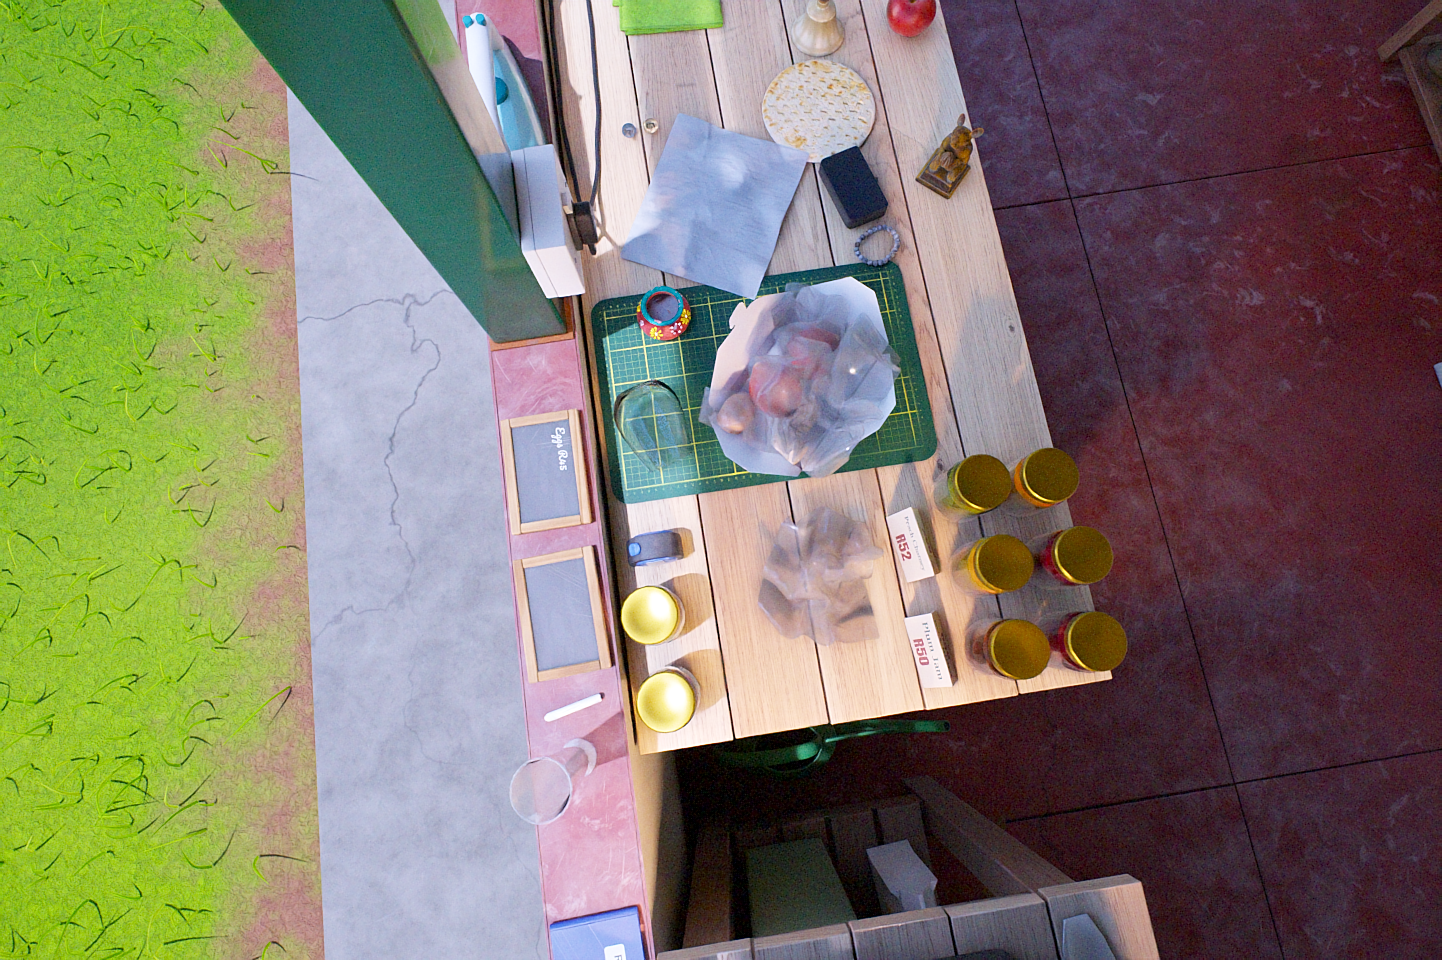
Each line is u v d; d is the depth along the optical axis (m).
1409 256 1.987
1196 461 1.882
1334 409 1.905
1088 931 0.870
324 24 0.510
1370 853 1.694
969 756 1.747
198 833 1.730
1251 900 1.677
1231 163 2.050
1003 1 2.164
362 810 1.742
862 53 1.238
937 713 1.767
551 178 0.833
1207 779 1.730
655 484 1.090
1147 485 1.871
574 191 1.193
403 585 1.847
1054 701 1.769
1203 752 1.742
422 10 0.571
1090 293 1.978
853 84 1.217
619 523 1.084
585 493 1.010
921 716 1.766
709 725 1.025
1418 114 2.073
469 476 1.901
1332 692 1.766
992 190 2.042
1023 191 2.041
